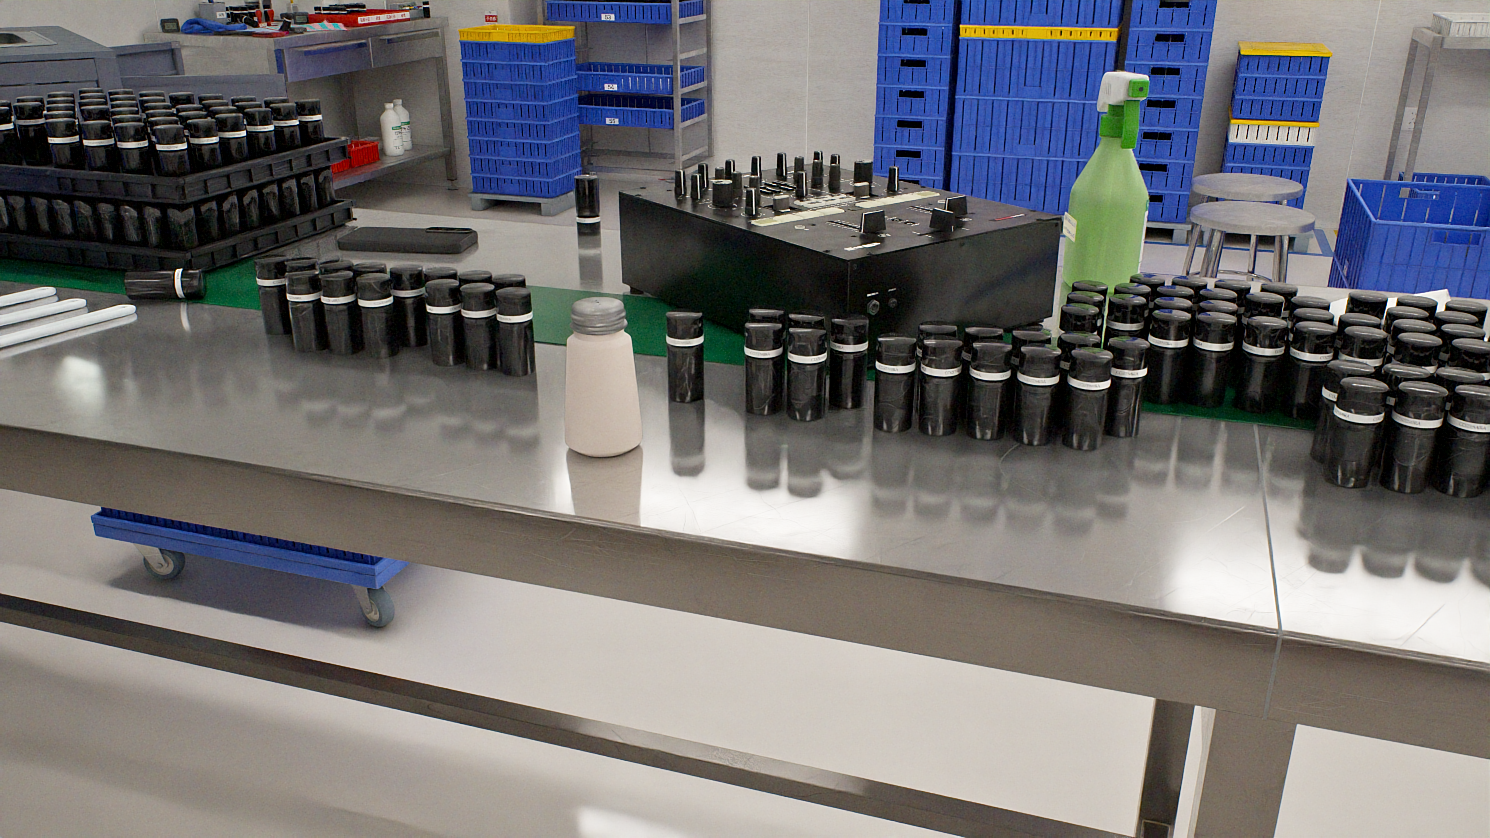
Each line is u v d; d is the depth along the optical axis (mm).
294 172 1437
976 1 4761
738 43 5614
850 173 1329
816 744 1877
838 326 939
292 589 2317
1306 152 4574
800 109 5632
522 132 5224
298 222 1456
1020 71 4801
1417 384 810
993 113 4892
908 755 1852
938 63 4892
